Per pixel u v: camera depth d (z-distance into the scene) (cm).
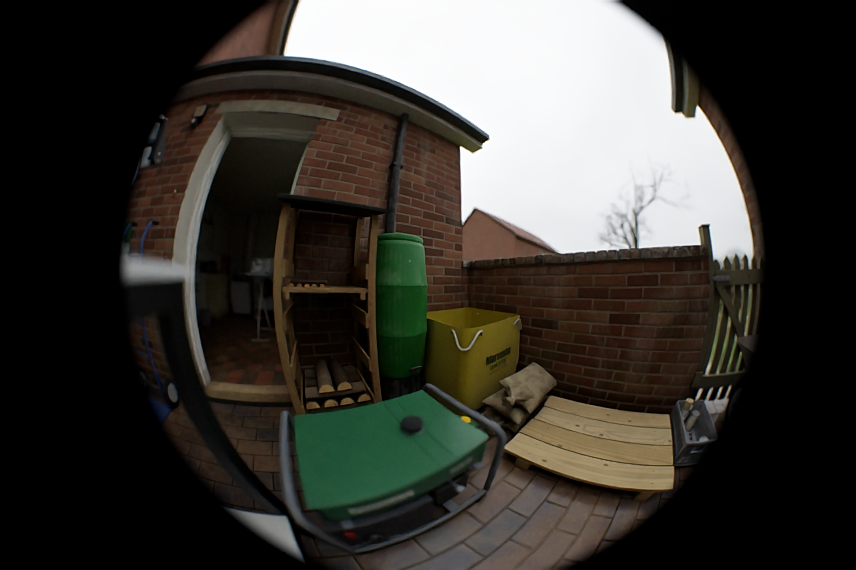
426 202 144.6
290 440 44.5
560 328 103.9
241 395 53.8
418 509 18.5
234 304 207.5
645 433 24.9
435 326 106.3
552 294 110.9
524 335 125.5
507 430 74.8
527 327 123.9
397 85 94.1
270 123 66.7
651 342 53.2
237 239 244.6
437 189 152.0
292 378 51.6
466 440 36.3
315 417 36.2
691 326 31.4
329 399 62.6
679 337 37.4
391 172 119.6
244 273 237.2
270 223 302.5
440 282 151.3
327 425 34.6
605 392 69.6
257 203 228.9
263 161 129.8
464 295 168.3
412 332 91.9
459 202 167.9
